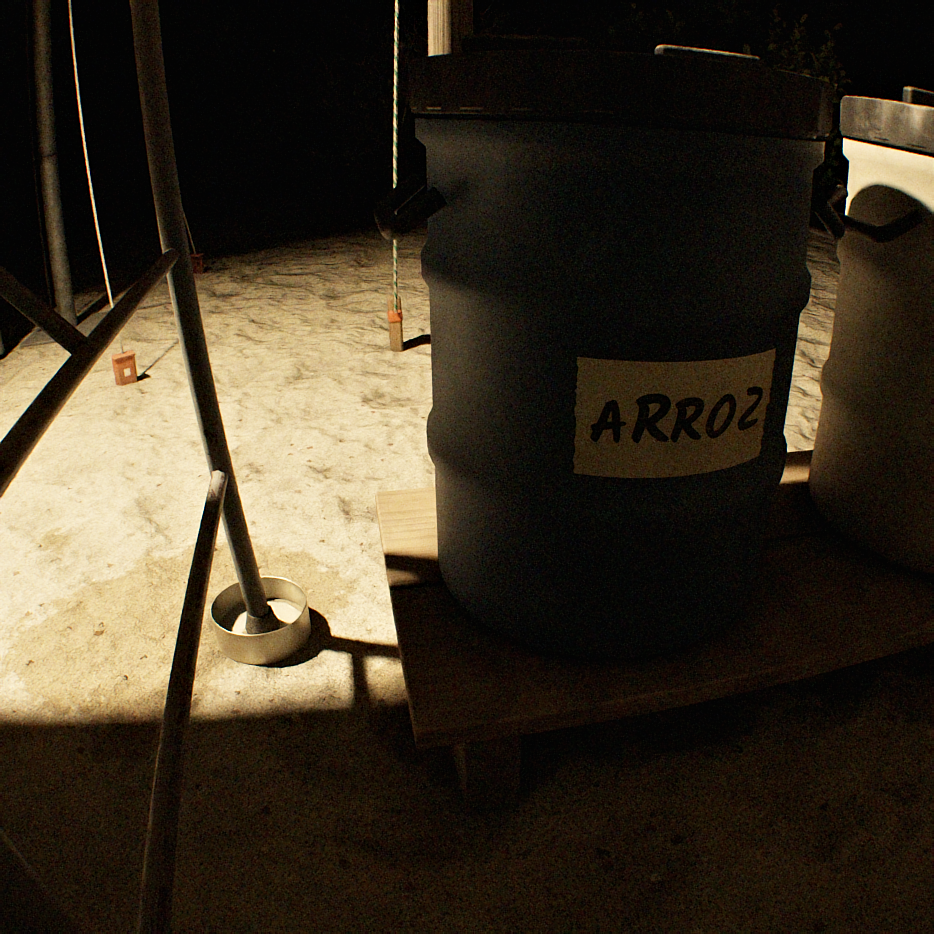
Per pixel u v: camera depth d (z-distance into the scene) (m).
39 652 0.789
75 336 0.388
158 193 0.607
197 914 0.514
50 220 1.810
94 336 0.402
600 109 0.420
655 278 0.474
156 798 0.379
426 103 0.499
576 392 0.518
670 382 0.506
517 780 0.607
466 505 0.621
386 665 0.799
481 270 0.519
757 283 0.492
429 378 1.540
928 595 0.678
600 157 0.442
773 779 0.638
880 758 0.643
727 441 0.539
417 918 0.526
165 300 2.192
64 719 0.698
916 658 0.766
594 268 0.478
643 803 0.627
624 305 0.478
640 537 0.557
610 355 0.501
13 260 3.170
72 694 0.733
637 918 0.520
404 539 0.795
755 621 0.662
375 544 1.008
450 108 0.476
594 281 0.481
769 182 0.463
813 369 1.605
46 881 0.518
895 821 0.572
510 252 0.499
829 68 3.160
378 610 0.884
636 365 0.500
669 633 0.607
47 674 0.757
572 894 0.545
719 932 0.499
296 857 0.576
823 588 0.701
